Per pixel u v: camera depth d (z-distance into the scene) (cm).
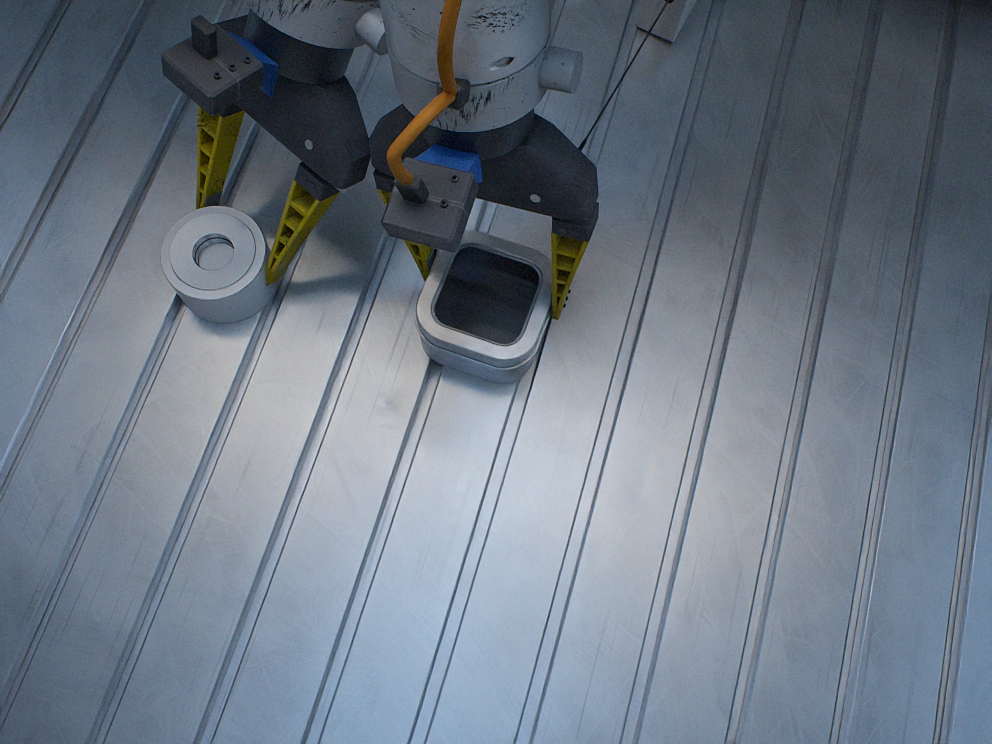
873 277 65.5
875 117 69.8
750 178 67.9
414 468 60.2
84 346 62.2
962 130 69.7
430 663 56.3
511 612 57.4
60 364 63.0
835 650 57.2
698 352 63.3
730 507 59.9
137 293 63.6
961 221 67.2
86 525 59.6
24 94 68.4
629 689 56.1
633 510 59.7
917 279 65.7
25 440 61.3
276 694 55.5
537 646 56.8
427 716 56.5
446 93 39.0
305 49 48.5
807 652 57.1
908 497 60.5
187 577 57.5
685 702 56.0
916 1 73.5
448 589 57.8
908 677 56.8
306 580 57.7
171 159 67.0
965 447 61.7
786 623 57.7
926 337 64.2
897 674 56.9
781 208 67.1
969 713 56.2
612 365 62.8
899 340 65.3
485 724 55.3
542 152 46.4
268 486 59.5
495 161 47.4
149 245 64.7
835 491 60.5
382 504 59.4
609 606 57.7
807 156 68.6
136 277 63.9
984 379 64.6
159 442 60.2
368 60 70.8
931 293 65.3
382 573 58.0
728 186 67.6
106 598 57.0
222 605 57.1
